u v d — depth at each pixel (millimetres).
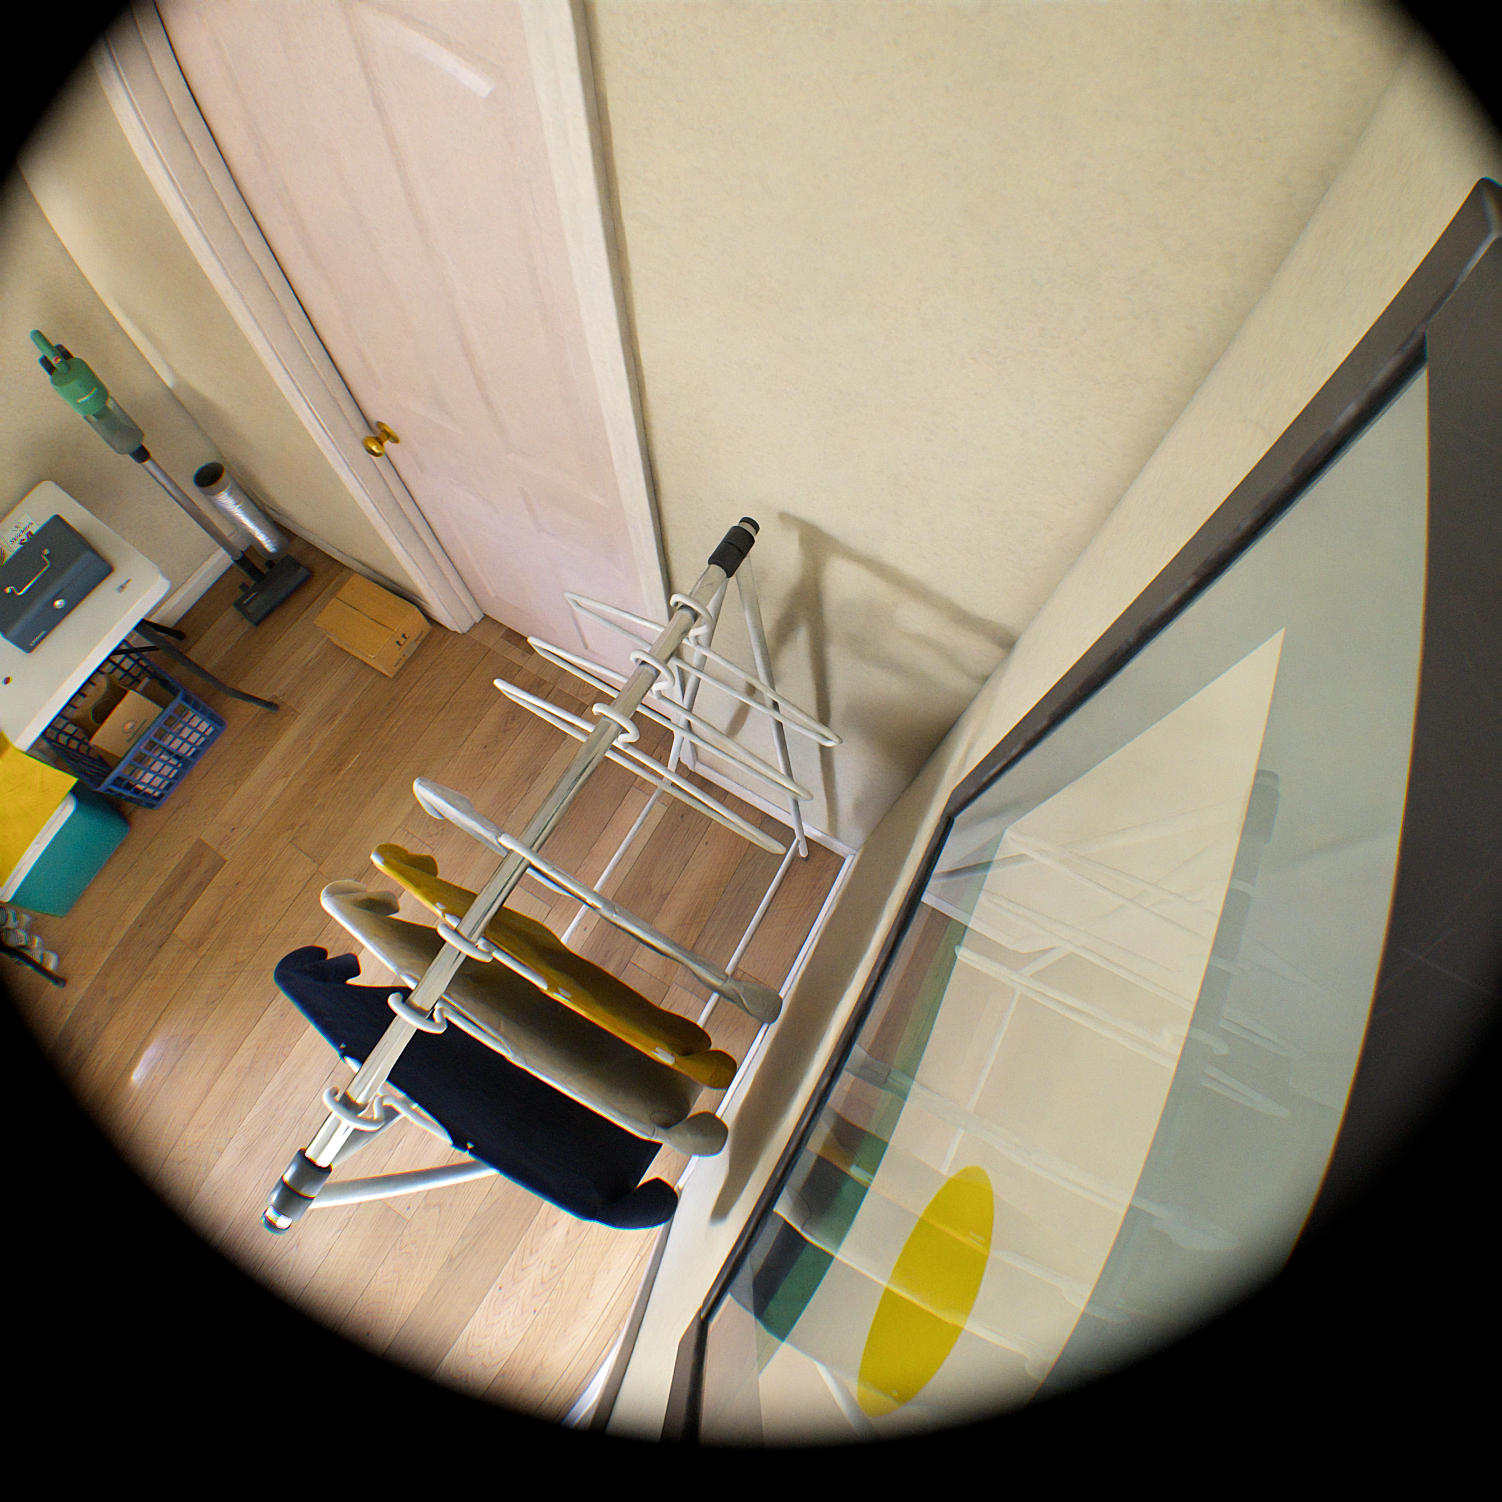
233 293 1226
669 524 1087
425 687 2300
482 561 1999
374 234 1052
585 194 644
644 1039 754
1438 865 83
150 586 1613
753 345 712
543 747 2219
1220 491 351
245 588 2404
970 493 719
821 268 603
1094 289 498
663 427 899
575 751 2217
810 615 1085
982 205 493
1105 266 482
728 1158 1025
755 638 1058
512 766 2187
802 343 678
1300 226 397
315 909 1957
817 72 475
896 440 714
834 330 647
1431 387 138
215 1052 1750
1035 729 390
